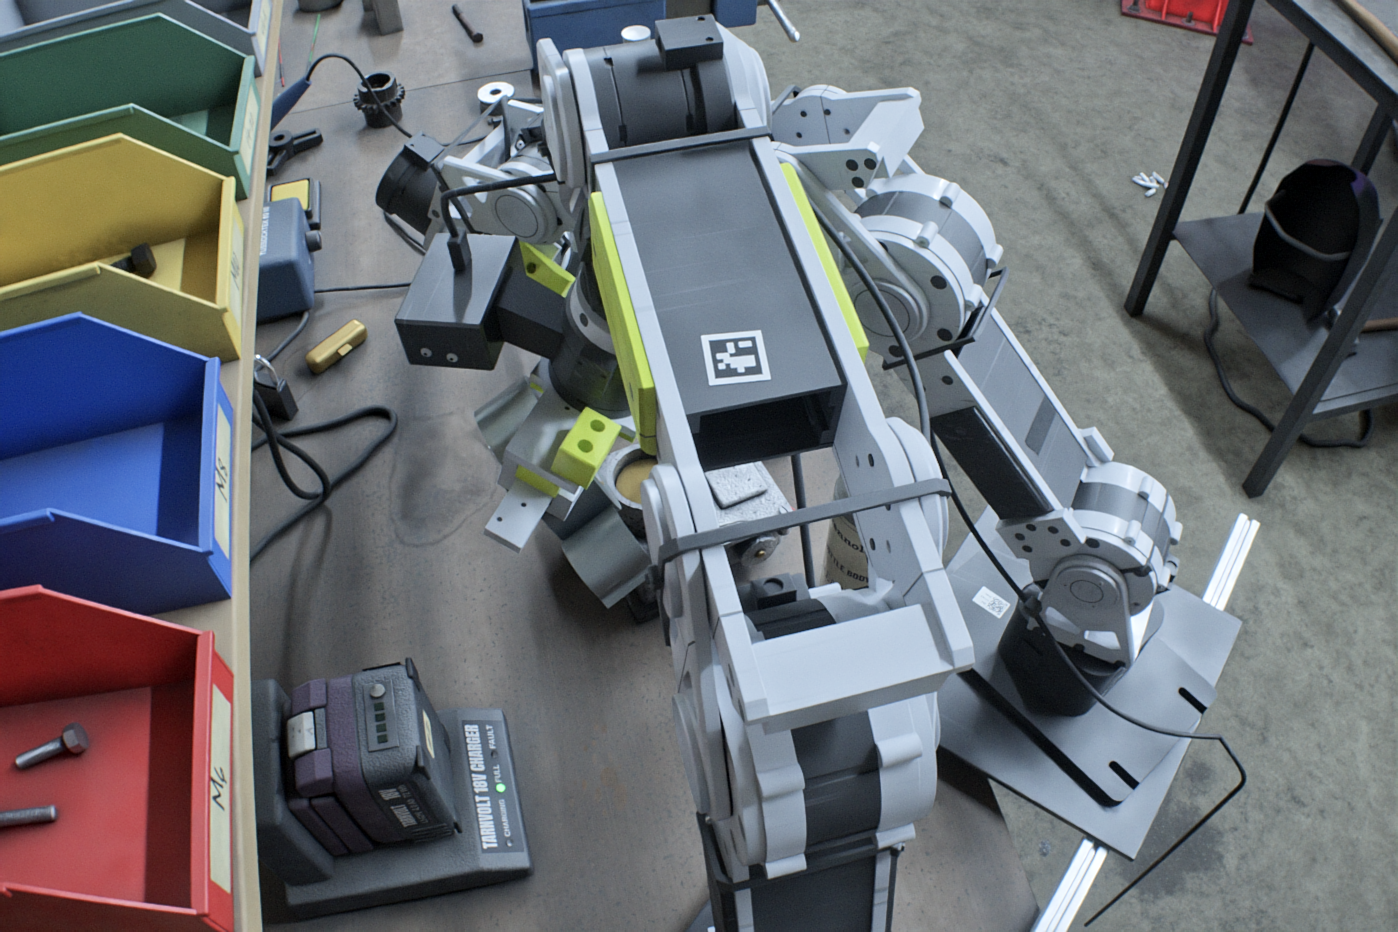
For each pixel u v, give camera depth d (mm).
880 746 321
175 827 348
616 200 360
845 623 286
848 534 710
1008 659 762
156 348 433
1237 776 1703
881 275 552
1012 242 2551
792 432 356
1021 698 749
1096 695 686
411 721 604
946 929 682
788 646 282
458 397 977
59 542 359
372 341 1023
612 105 382
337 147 1227
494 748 735
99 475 446
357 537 881
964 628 283
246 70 599
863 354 335
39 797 352
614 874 709
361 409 958
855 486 340
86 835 344
